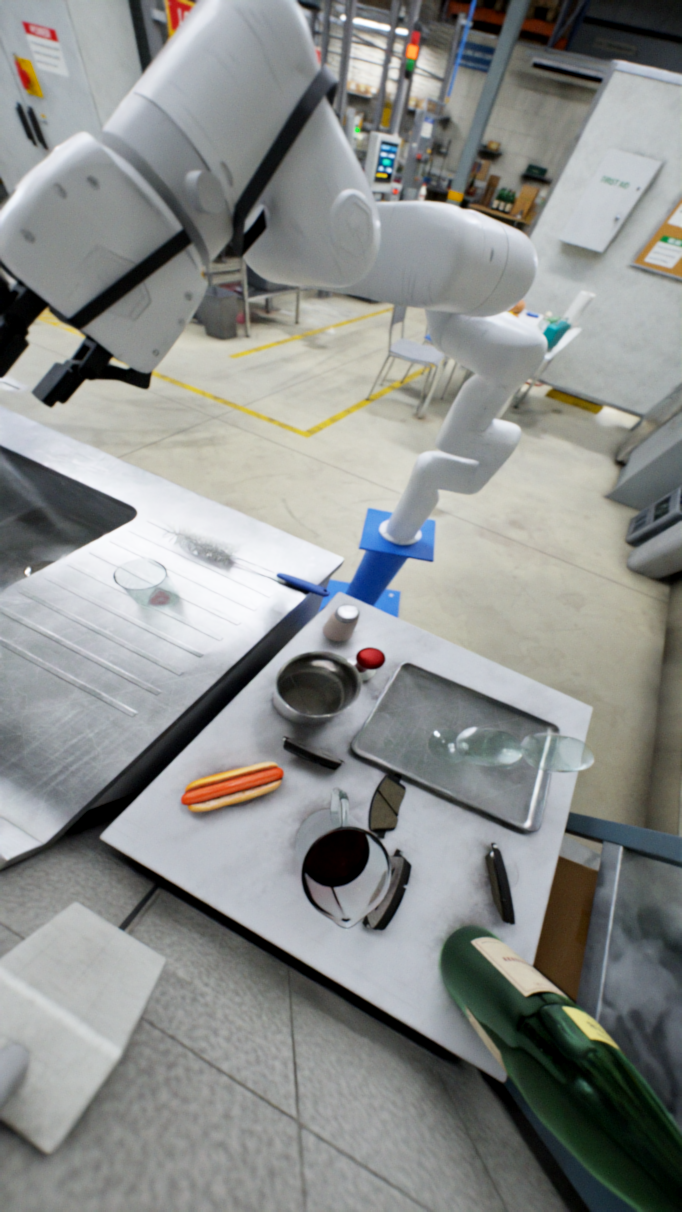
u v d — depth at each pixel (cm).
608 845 48.2
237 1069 27.1
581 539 229.7
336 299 440.9
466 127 638.3
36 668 49.8
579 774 139.0
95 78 197.5
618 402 337.4
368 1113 29.3
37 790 41.8
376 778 50.9
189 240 22.6
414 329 421.6
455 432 65.5
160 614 57.7
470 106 618.5
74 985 21.7
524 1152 33.9
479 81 594.6
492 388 55.3
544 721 58.8
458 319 49.2
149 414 234.0
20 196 18.9
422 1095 34.3
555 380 344.8
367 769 51.4
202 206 21.0
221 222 23.2
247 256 31.0
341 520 203.4
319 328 373.9
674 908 43.5
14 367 240.8
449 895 44.3
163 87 18.8
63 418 217.1
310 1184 22.2
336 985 45.0
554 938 51.6
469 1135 32.5
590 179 241.6
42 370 244.1
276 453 231.3
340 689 56.8
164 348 27.2
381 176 364.3
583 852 79.3
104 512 81.5
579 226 251.9
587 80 534.7
